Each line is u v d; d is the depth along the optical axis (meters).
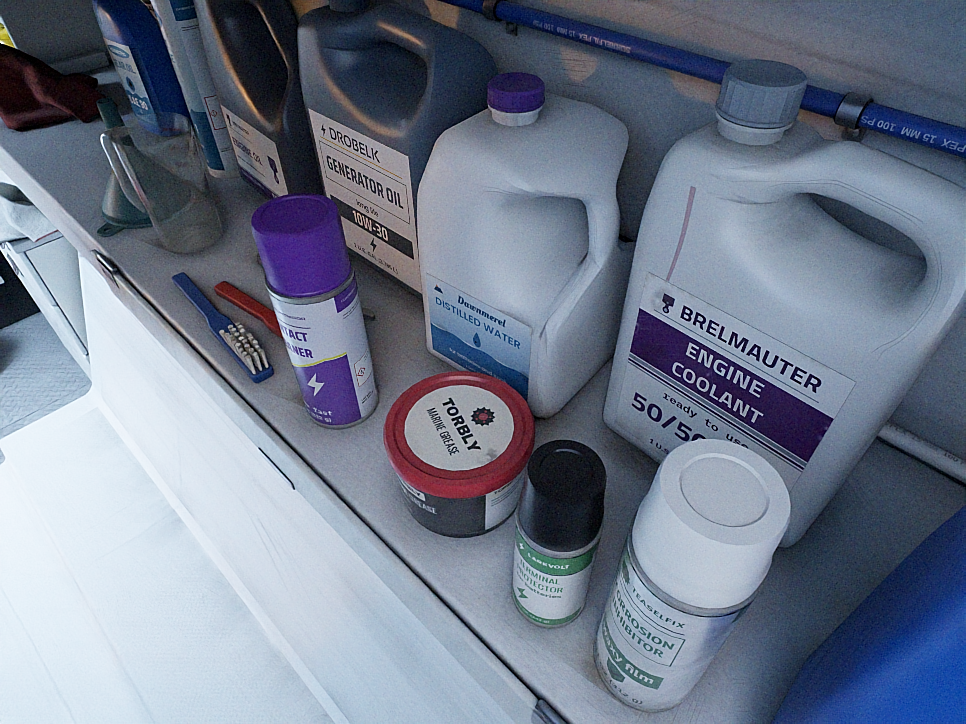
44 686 1.243
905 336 0.314
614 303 0.539
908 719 0.232
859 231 0.464
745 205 0.357
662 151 0.548
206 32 0.706
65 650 1.287
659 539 0.280
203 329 0.654
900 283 0.342
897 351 0.320
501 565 0.463
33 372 2.329
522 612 0.433
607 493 0.505
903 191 0.312
